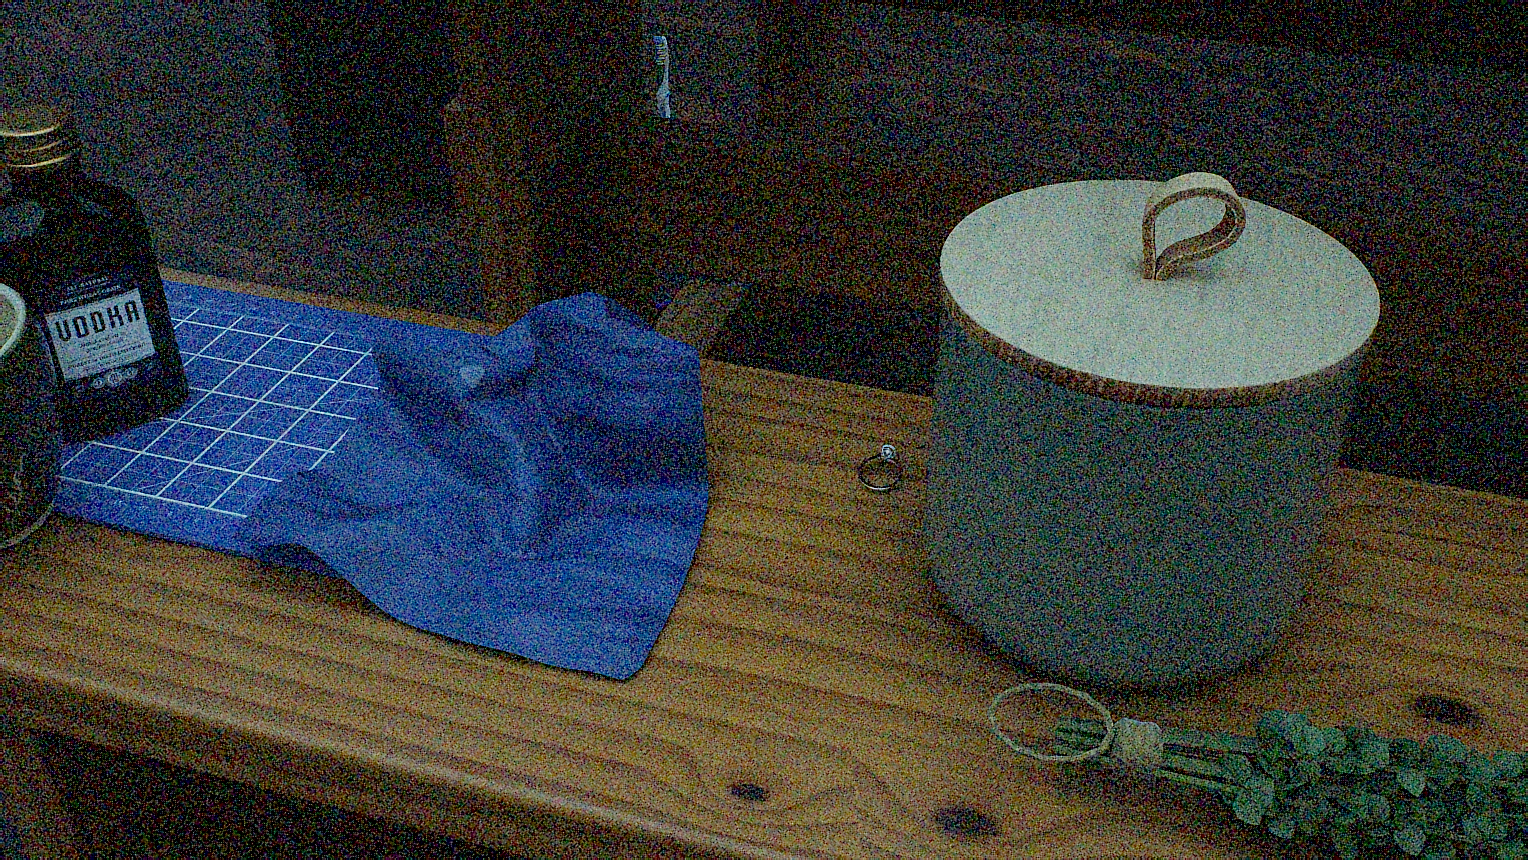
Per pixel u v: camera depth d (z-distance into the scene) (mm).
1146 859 480
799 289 1112
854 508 630
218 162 1974
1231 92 2180
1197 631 513
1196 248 503
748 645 561
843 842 485
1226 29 1425
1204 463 473
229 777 546
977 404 503
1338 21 1390
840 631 568
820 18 1538
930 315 1654
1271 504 491
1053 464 487
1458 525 621
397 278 1719
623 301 1237
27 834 642
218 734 533
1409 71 2249
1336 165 1976
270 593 585
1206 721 530
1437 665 553
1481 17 1352
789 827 490
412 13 1709
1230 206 490
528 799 502
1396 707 536
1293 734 479
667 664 553
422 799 518
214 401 689
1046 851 482
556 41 1031
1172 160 1988
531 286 1068
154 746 549
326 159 1870
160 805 689
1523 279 947
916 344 1604
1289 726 487
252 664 552
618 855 501
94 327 638
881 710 534
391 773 515
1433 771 468
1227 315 491
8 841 1053
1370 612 577
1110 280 510
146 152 2000
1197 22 1429
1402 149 2018
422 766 512
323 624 570
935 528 557
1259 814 470
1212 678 536
